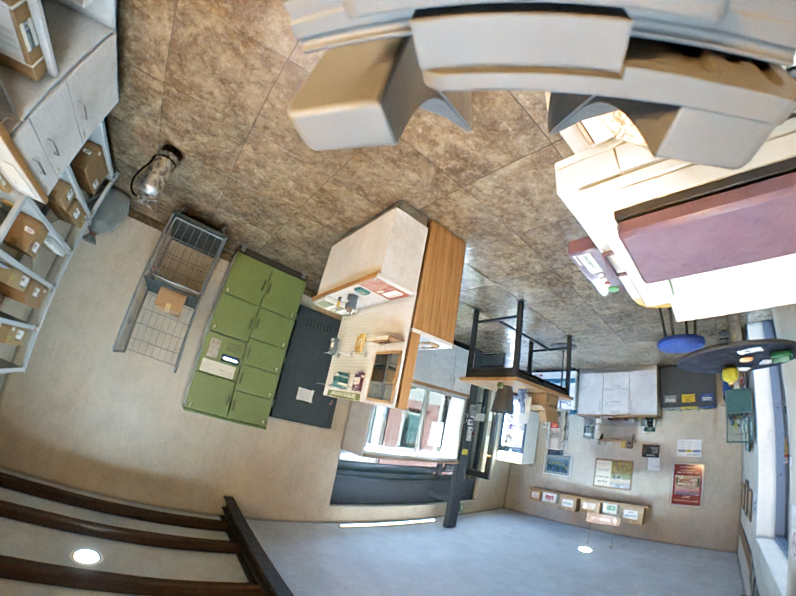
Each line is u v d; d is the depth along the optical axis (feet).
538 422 21.179
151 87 4.736
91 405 7.898
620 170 1.597
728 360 3.810
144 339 9.534
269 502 11.166
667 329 10.793
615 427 17.104
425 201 7.129
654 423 14.642
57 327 7.561
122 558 5.048
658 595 6.945
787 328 3.919
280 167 6.789
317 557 8.910
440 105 0.319
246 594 5.614
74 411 7.472
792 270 1.349
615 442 16.710
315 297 8.506
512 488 20.568
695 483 12.200
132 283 9.523
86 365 8.039
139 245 9.839
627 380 16.246
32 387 6.678
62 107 3.052
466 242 8.375
